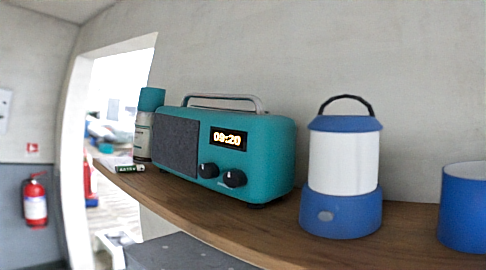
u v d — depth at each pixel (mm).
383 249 147
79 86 1284
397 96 335
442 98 304
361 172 207
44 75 1229
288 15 486
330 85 391
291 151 299
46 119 1169
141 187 255
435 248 137
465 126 276
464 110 284
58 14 1302
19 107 1022
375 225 185
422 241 153
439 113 299
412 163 288
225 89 495
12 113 968
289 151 296
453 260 113
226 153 273
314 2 467
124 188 255
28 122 1049
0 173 759
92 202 1843
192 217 196
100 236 1141
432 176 269
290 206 258
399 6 383
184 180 321
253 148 260
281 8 502
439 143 283
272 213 233
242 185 238
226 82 501
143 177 298
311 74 414
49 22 1299
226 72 511
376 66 367
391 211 235
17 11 1083
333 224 178
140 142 386
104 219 1650
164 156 326
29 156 971
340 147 216
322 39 429
